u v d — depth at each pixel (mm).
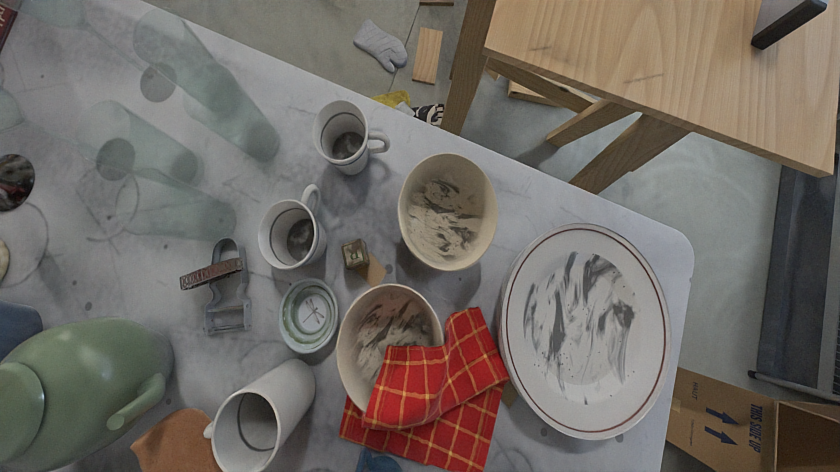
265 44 1210
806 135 333
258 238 282
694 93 340
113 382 241
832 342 860
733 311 1062
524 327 294
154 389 255
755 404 767
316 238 286
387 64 1168
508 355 285
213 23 1223
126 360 255
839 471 777
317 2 1241
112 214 347
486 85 1189
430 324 298
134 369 259
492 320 332
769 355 1005
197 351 325
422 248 321
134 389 257
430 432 309
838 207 935
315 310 323
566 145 1153
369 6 1240
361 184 354
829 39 351
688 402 934
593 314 310
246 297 332
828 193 1124
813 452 830
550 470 309
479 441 308
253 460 239
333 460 309
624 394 290
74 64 376
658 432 315
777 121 335
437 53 1195
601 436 281
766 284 1077
